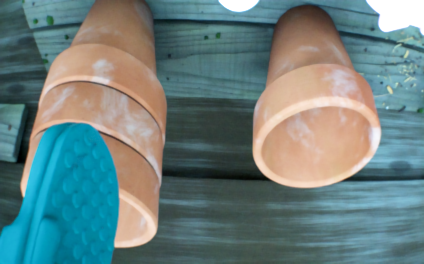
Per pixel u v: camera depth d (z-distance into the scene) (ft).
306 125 1.085
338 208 1.326
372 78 1.195
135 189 0.705
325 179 1.024
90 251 0.255
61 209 0.226
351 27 1.034
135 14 0.929
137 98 0.777
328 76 0.778
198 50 1.151
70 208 0.233
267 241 1.286
